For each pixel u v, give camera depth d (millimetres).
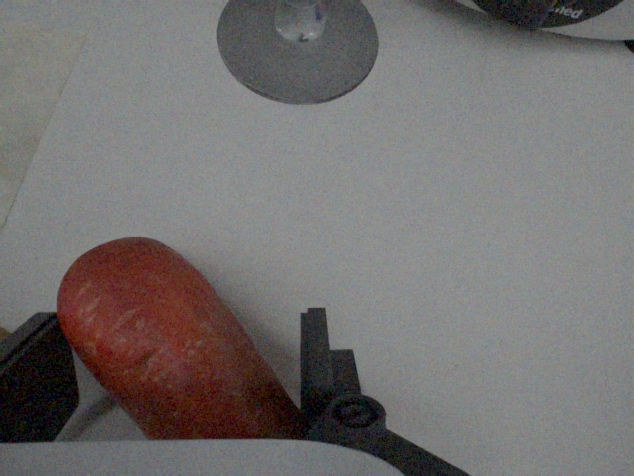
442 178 191
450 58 214
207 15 209
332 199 182
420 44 215
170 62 198
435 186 189
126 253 125
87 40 197
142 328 116
